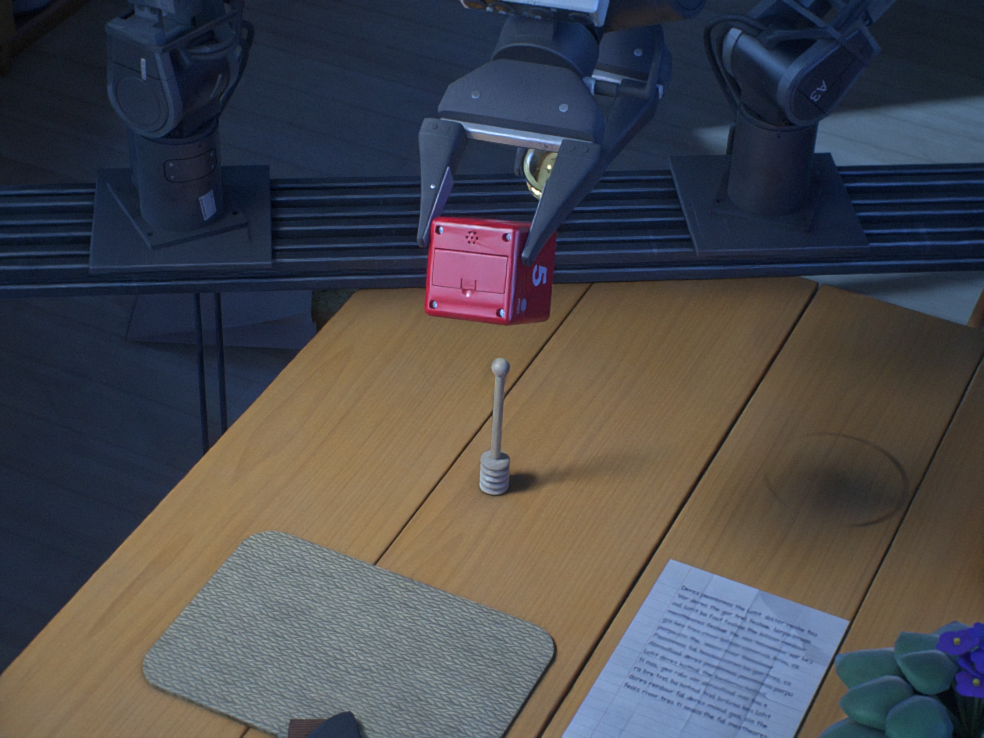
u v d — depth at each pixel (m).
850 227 1.664
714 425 1.519
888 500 1.462
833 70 1.582
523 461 1.480
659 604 1.371
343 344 1.580
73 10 3.485
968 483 1.479
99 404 2.689
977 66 3.464
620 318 1.618
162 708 1.285
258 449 1.480
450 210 1.672
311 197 1.680
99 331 2.810
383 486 1.454
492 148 3.208
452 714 1.286
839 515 1.447
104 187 1.668
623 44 1.413
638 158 3.201
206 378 2.739
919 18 3.587
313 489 1.449
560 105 1.276
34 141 3.175
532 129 1.282
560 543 1.415
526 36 1.289
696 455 1.492
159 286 1.613
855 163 3.213
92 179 3.099
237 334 2.804
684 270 1.654
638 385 1.553
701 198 1.688
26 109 3.246
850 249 1.644
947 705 1.175
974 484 1.479
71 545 2.481
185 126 1.562
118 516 2.524
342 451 1.482
